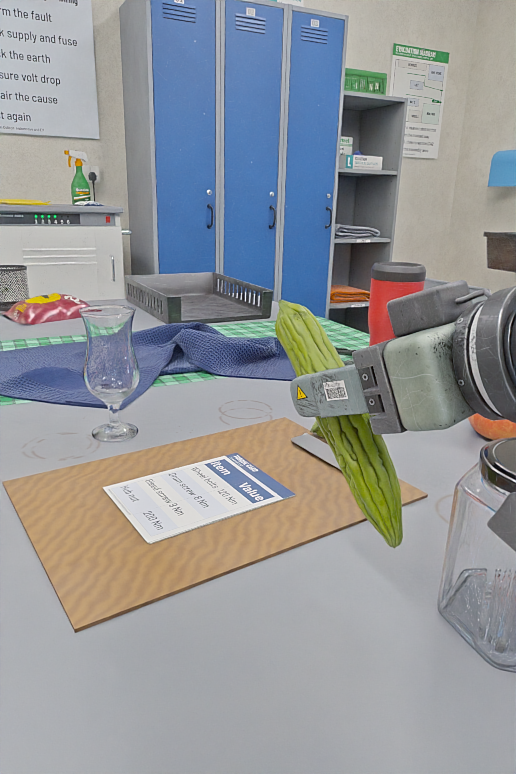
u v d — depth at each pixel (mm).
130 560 430
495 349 262
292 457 608
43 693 318
